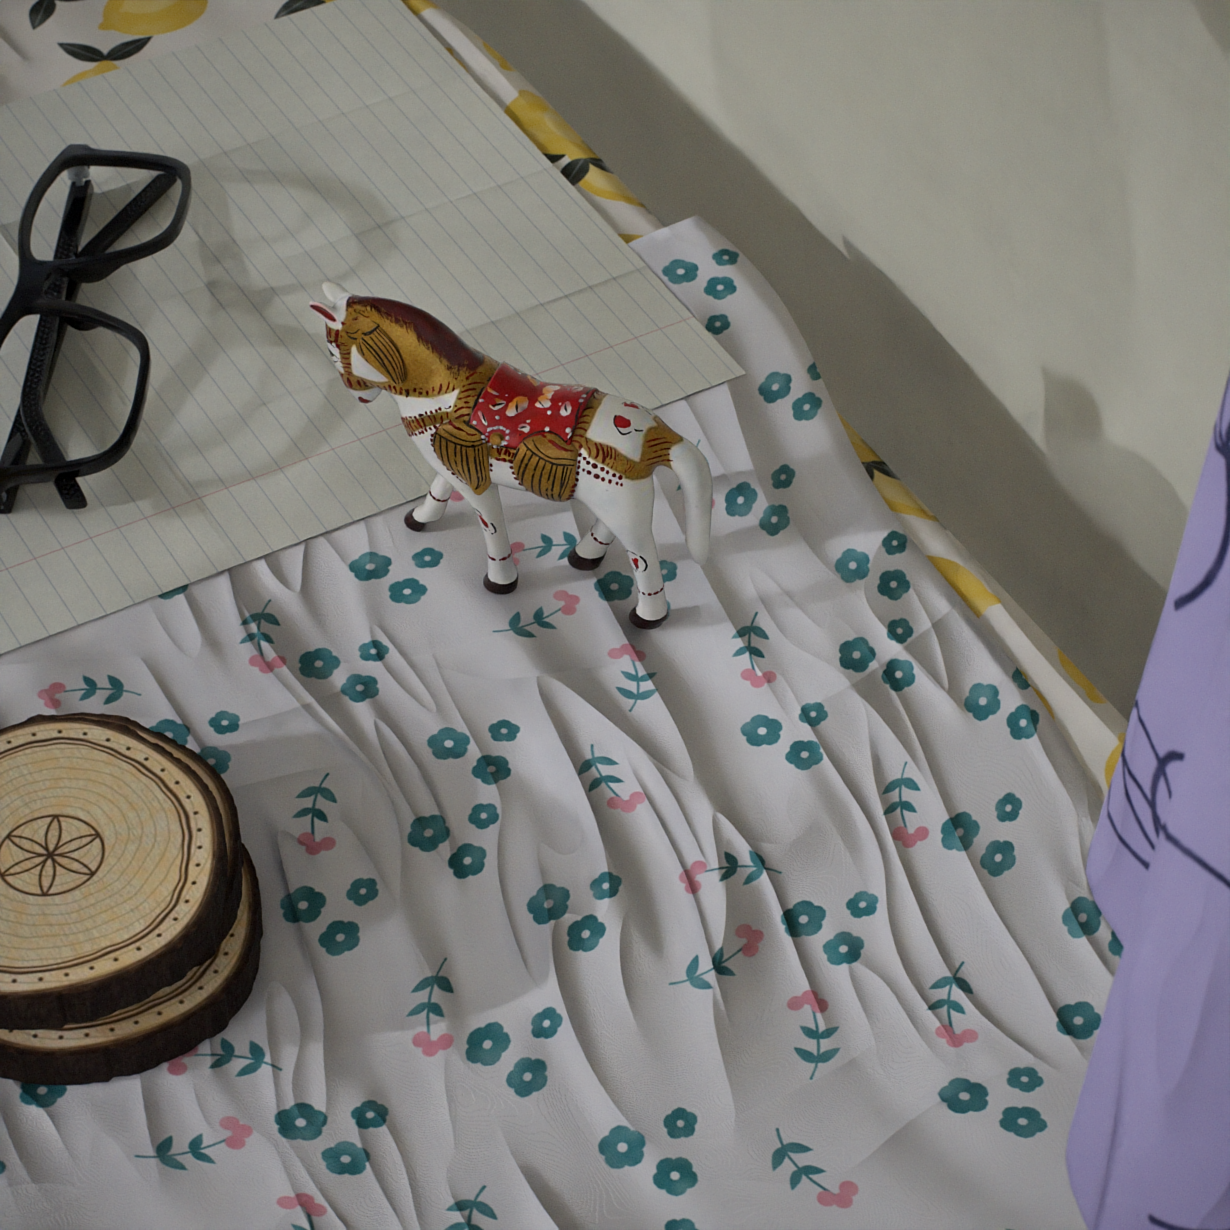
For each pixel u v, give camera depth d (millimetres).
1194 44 794
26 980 724
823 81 961
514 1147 731
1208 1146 434
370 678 832
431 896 782
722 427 898
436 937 773
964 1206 720
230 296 937
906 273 957
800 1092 742
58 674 833
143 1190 723
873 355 992
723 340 924
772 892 783
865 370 1000
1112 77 829
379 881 785
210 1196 722
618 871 788
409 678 832
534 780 808
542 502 878
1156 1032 434
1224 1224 439
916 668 834
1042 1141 732
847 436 896
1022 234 893
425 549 865
